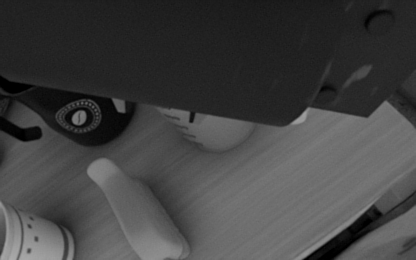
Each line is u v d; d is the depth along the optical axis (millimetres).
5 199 336
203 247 259
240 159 282
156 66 57
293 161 268
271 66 58
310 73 59
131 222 205
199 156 294
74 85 64
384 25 66
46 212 315
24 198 330
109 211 296
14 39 54
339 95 88
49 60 57
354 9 66
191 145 301
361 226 837
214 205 271
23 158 353
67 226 302
